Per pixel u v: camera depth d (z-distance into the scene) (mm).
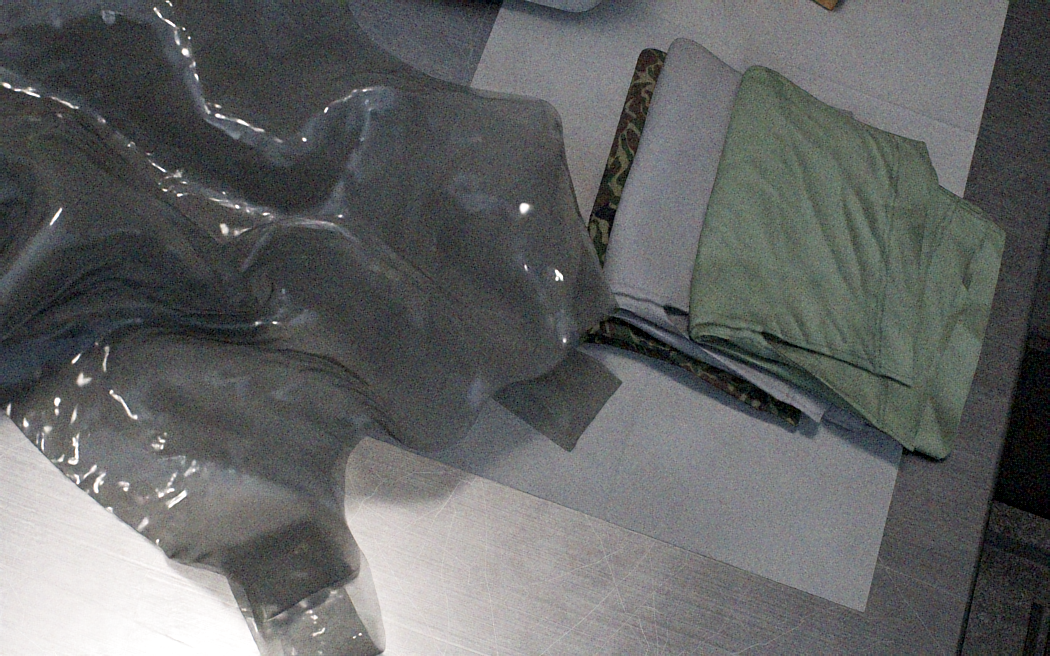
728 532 782
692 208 819
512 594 754
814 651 768
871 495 800
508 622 749
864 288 817
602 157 844
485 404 785
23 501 734
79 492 739
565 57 862
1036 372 1496
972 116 890
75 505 737
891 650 774
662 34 877
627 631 757
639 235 800
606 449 787
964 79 898
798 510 791
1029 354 1474
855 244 823
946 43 905
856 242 823
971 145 883
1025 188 879
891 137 866
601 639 753
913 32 904
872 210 833
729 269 796
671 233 810
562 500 774
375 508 759
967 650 1687
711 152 831
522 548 763
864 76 888
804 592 777
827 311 806
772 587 776
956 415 819
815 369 786
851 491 799
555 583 759
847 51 892
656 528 777
